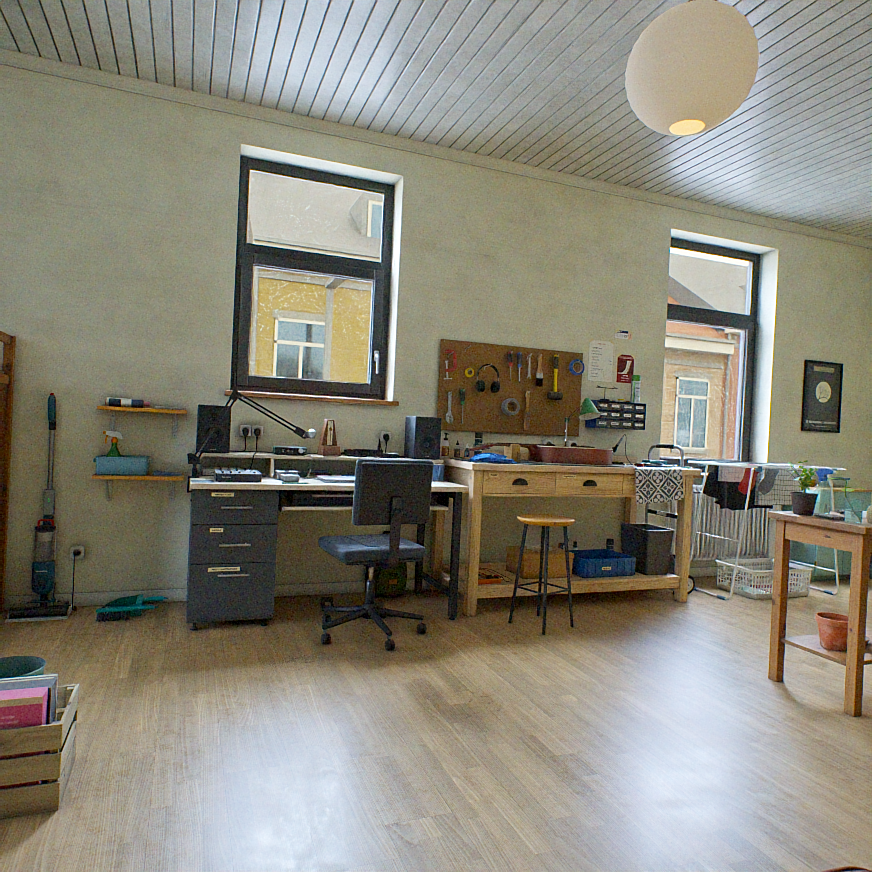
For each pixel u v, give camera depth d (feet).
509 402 14.712
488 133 13.192
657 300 16.227
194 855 5.204
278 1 9.387
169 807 5.825
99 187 11.699
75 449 11.665
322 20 9.788
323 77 11.388
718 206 16.645
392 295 14.116
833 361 18.503
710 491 15.595
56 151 11.445
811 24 9.342
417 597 13.436
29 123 11.289
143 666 9.055
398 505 10.134
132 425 11.990
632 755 7.183
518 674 9.421
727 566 15.375
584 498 15.596
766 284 17.958
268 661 9.461
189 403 12.335
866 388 19.018
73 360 11.618
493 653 10.261
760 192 15.615
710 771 6.921
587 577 13.447
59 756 5.704
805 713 8.551
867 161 13.676
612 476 13.363
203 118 12.300
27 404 11.380
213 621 10.721
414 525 14.042
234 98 12.271
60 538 11.616
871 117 11.870
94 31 10.356
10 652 9.352
